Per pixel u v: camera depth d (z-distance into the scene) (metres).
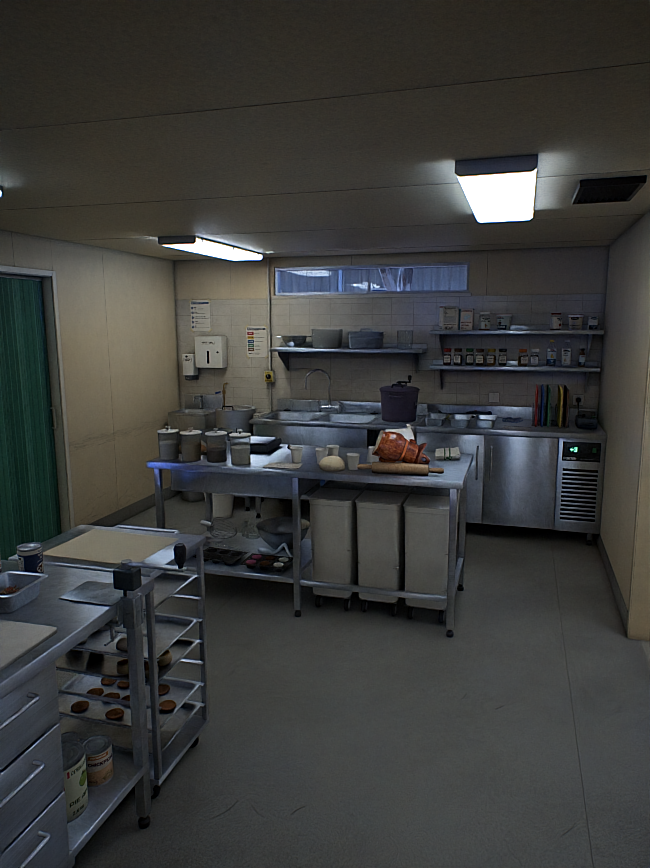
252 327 6.188
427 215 3.680
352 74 1.586
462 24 1.326
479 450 5.088
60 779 1.773
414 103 1.799
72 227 4.128
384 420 5.486
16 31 1.360
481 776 2.501
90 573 2.176
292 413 6.032
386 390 5.385
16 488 4.578
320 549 3.837
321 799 2.383
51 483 4.892
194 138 2.133
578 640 3.556
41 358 4.733
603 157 2.410
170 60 1.502
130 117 1.916
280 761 2.587
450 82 1.642
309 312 6.005
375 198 3.167
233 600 4.071
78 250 4.977
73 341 4.964
